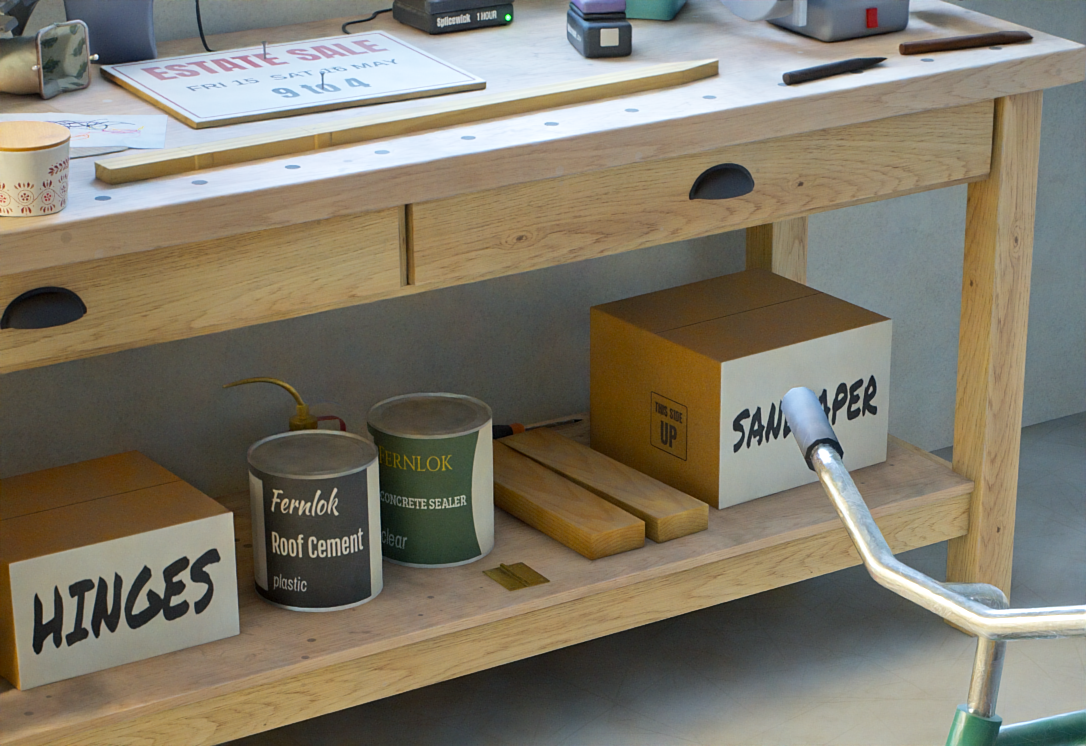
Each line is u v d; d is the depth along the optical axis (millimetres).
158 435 4382
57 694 3813
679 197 4000
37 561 3764
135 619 3878
